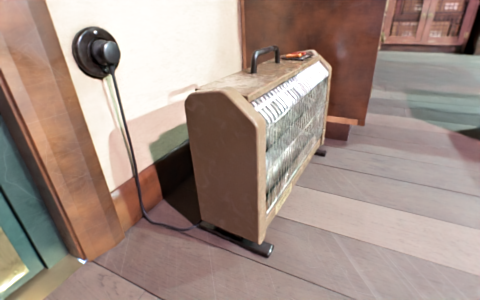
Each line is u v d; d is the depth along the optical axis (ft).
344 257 1.529
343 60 2.541
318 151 2.615
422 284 1.363
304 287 1.369
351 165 2.433
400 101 4.063
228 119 1.219
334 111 2.794
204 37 2.278
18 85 1.083
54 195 1.325
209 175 1.454
